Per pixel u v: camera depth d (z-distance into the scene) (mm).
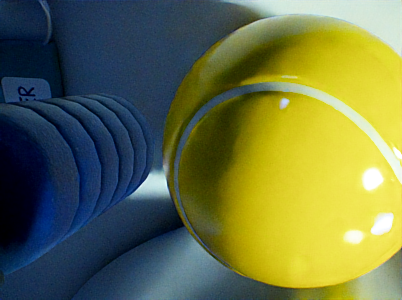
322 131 108
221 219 117
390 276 155
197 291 162
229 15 157
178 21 160
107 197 67
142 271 183
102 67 171
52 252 215
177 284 168
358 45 118
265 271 122
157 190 193
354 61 114
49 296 229
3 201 51
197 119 119
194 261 174
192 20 159
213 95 118
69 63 172
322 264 117
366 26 153
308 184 108
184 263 175
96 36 166
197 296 161
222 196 115
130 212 199
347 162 108
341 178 108
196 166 118
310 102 109
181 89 129
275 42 118
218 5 156
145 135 82
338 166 108
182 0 157
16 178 50
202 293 161
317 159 108
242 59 118
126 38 165
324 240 112
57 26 166
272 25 124
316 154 108
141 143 78
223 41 128
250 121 111
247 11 156
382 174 110
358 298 148
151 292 172
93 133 64
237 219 115
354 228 112
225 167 113
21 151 50
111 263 203
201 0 156
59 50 170
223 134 114
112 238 207
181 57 166
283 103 110
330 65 113
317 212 110
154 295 170
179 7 158
